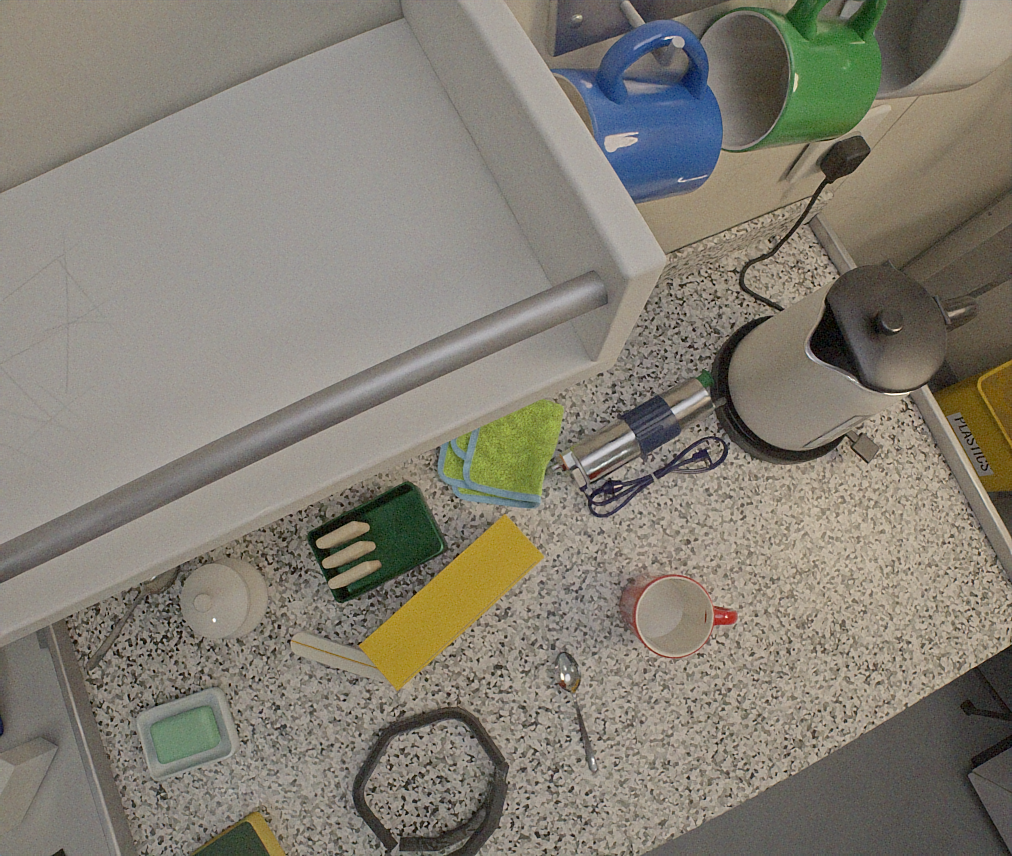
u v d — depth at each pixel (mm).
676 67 340
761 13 279
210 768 599
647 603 624
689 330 693
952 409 1284
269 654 624
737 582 633
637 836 580
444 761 600
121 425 193
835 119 319
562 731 605
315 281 202
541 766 597
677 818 583
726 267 709
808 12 267
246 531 198
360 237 206
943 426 639
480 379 194
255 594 587
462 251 204
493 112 168
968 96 575
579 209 137
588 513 652
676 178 313
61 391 196
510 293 200
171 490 138
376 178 211
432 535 646
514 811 588
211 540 187
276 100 219
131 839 580
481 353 146
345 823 587
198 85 217
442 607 569
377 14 224
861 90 312
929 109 564
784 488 653
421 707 612
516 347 196
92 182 214
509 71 142
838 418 517
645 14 275
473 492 654
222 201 210
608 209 133
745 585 632
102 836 630
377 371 142
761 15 280
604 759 598
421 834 584
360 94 219
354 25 224
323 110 218
